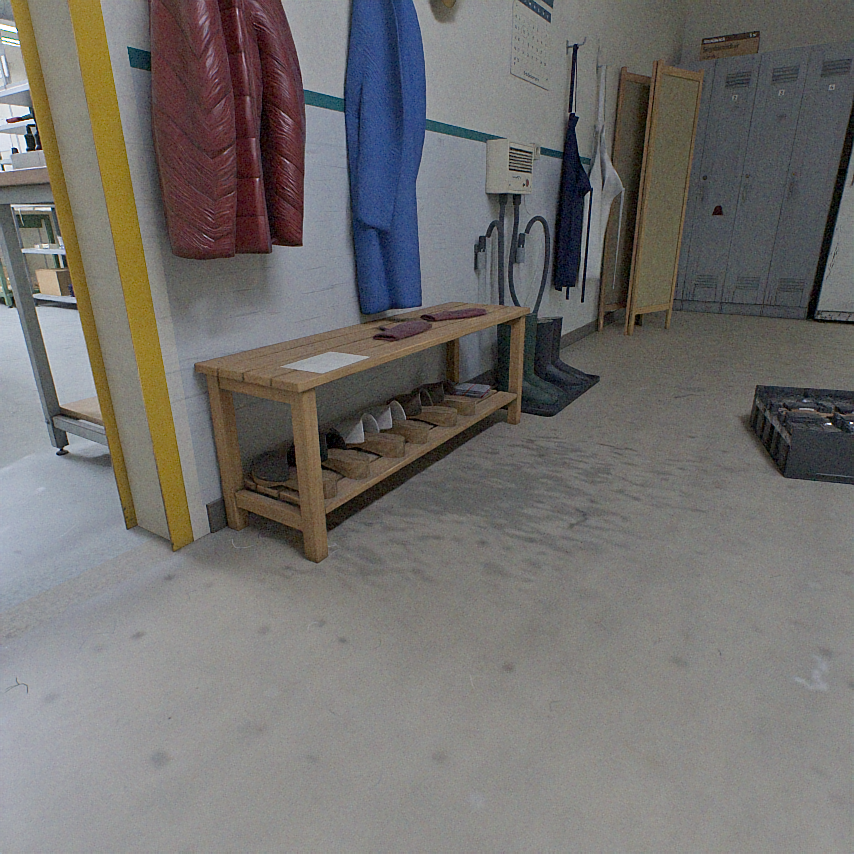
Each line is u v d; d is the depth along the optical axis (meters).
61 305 5.590
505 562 1.338
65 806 0.790
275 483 1.416
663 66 3.322
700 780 0.816
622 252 3.920
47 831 0.758
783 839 0.738
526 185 2.459
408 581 1.272
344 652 1.066
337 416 1.829
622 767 0.837
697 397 2.534
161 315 1.261
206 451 1.427
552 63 2.693
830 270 4.079
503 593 1.228
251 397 1.517
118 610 1.188
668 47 4.333
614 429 2.165
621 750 0.864
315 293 1.648
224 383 1.339
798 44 4.285
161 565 1.342
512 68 2.370
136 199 1.170
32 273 6.187
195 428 1.387
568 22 2.760
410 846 0.735
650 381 2.787
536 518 1.532
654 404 2.446
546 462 1.881
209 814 0.778
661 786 0.808
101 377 1.370
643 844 0.734
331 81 1.556
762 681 0.988
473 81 2.149
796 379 2.791
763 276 4.414
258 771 0.837
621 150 3.639
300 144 1.268
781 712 0.926
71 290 5.237
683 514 1.543
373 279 1.725
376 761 0.851
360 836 0.748
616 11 3.276
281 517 1.372
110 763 0.853
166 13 1.015
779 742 0.874
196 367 1.337
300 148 1.271
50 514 1.583
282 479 1.397
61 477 1.812
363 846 0.736
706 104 4.290
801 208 4.163
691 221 4.570
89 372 3.078
